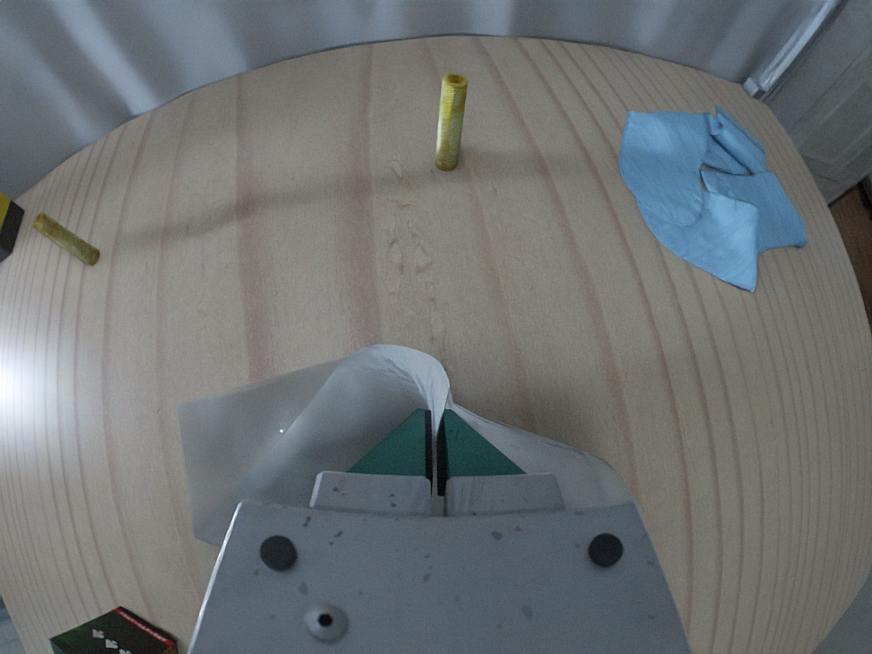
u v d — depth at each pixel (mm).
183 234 229
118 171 248
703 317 223
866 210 1582
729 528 180
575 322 219
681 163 258
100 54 173
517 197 241
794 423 201
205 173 244
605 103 278
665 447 198
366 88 269
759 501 185
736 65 298
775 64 258
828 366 216
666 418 203
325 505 65
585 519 53
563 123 265
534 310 220
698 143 253
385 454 85
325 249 227
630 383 209
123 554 163
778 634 138
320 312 216
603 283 226
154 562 165
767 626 145
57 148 238
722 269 232
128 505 175
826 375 214
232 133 255
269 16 229
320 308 216
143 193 240
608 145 261
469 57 286
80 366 198
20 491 159
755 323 224
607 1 248
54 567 145
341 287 220
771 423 202
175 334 209
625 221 241
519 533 51
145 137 259
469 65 282
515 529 52
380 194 239
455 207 237
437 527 53
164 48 212
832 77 262
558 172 249
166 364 203
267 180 241
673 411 205
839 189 707
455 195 240
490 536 51
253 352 208
